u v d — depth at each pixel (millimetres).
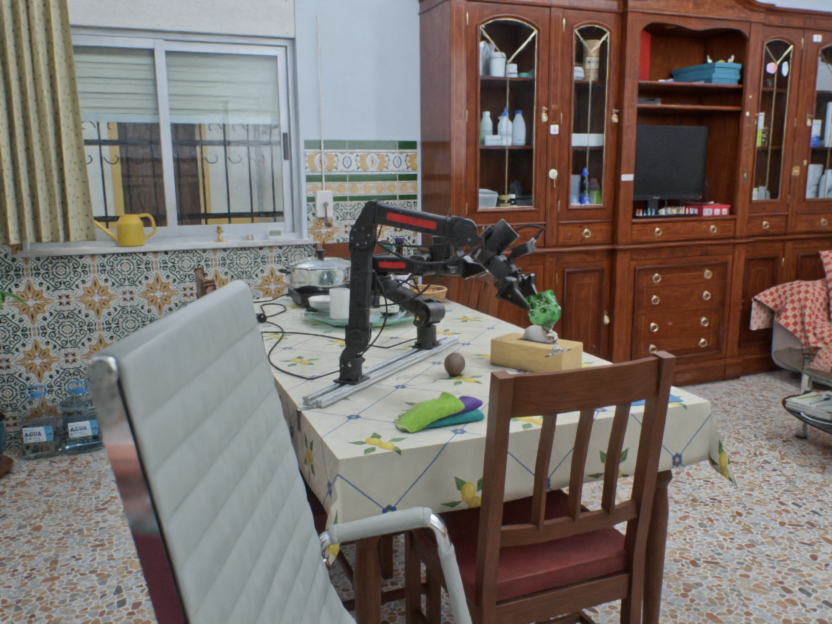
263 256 3807
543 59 3768
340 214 3920
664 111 4316
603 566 1612
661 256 4222
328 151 3835
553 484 1621
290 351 2280
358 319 1826
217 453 820
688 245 4254
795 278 4711
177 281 3669
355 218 3955
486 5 3601
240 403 924
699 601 2244
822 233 4703
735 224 4387
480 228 3807
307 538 1091
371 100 3881
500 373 1357
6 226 3235
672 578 2371
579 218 4021
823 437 3595
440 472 1507
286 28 3667
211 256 3709
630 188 4053
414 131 4001
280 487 1011
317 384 1925
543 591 1560
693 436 1750
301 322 2717
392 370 2016
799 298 4299
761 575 2384
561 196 3954
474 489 1538
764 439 3575
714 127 4572
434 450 1498
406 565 1869
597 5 3824
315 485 1598
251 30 3607
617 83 3958
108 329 3588
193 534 716
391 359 2102
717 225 4336
